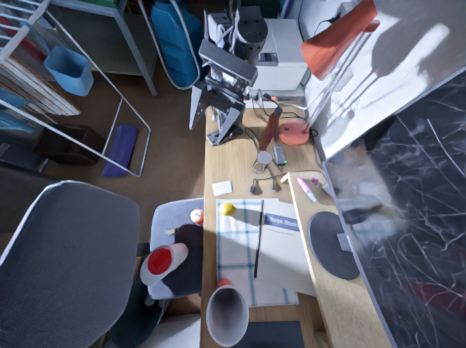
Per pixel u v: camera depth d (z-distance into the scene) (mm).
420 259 271
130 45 1378
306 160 719
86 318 406
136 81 1933
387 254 314
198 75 1795
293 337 456
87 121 1628
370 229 342
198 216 655
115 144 1481
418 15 448
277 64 766
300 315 479
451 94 244
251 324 460
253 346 443
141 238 1196
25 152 1324
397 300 306
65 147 1464
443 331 260
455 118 239
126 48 1797
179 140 1607
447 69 391
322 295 433
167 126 1674
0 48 614
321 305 425
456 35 387
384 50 510
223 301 468
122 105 1755
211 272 507
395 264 303
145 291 1061
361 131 565
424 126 265
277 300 488
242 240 552
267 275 505
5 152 1229
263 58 765
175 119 1723
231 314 401
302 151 739
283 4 1106
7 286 294
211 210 592
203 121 1738
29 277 314
